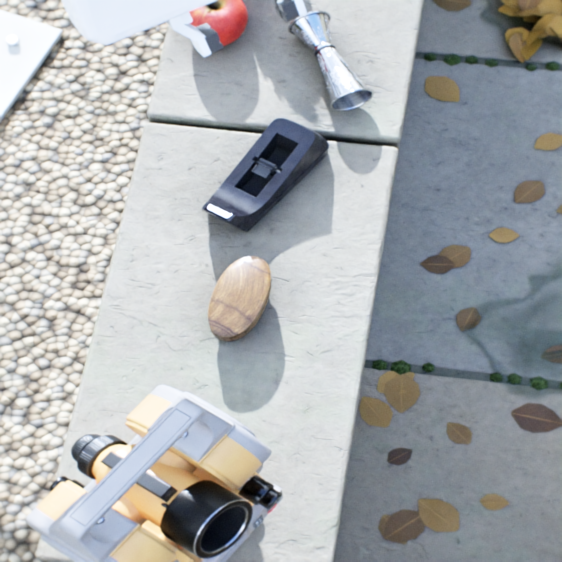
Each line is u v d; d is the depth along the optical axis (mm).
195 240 1247
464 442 1722
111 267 1238
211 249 1243
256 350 1203
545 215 1851
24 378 1666
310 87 1311
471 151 1892
